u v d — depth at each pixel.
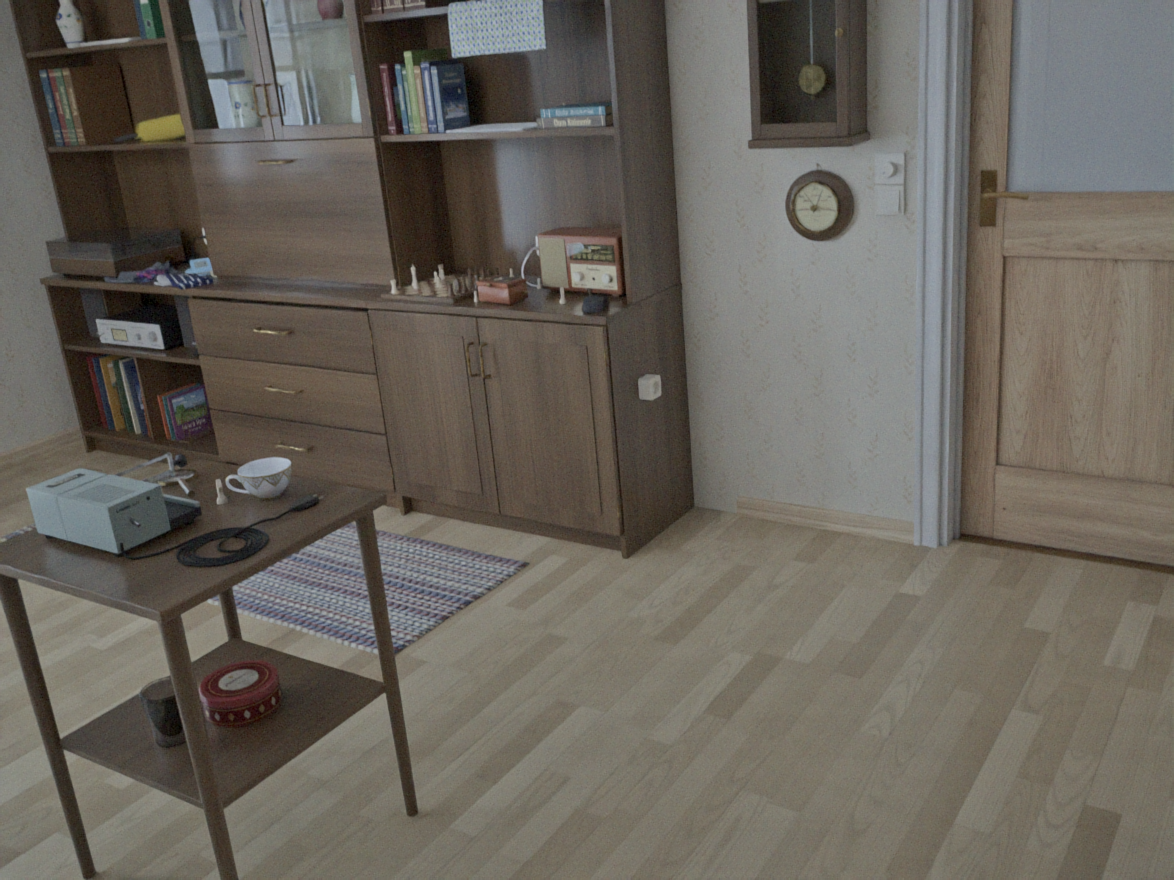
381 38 3.640
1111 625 2.918
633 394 3.433
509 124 3.618
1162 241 2.920
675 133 3.449
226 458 4.405
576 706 2.772
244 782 2.054
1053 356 3.171
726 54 3.282
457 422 3.680
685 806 2.384
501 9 3.274
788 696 2.736
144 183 4.836
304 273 4.044
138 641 3.279
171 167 4.711
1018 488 3.333
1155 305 2.990
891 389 3.343
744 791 2.414
